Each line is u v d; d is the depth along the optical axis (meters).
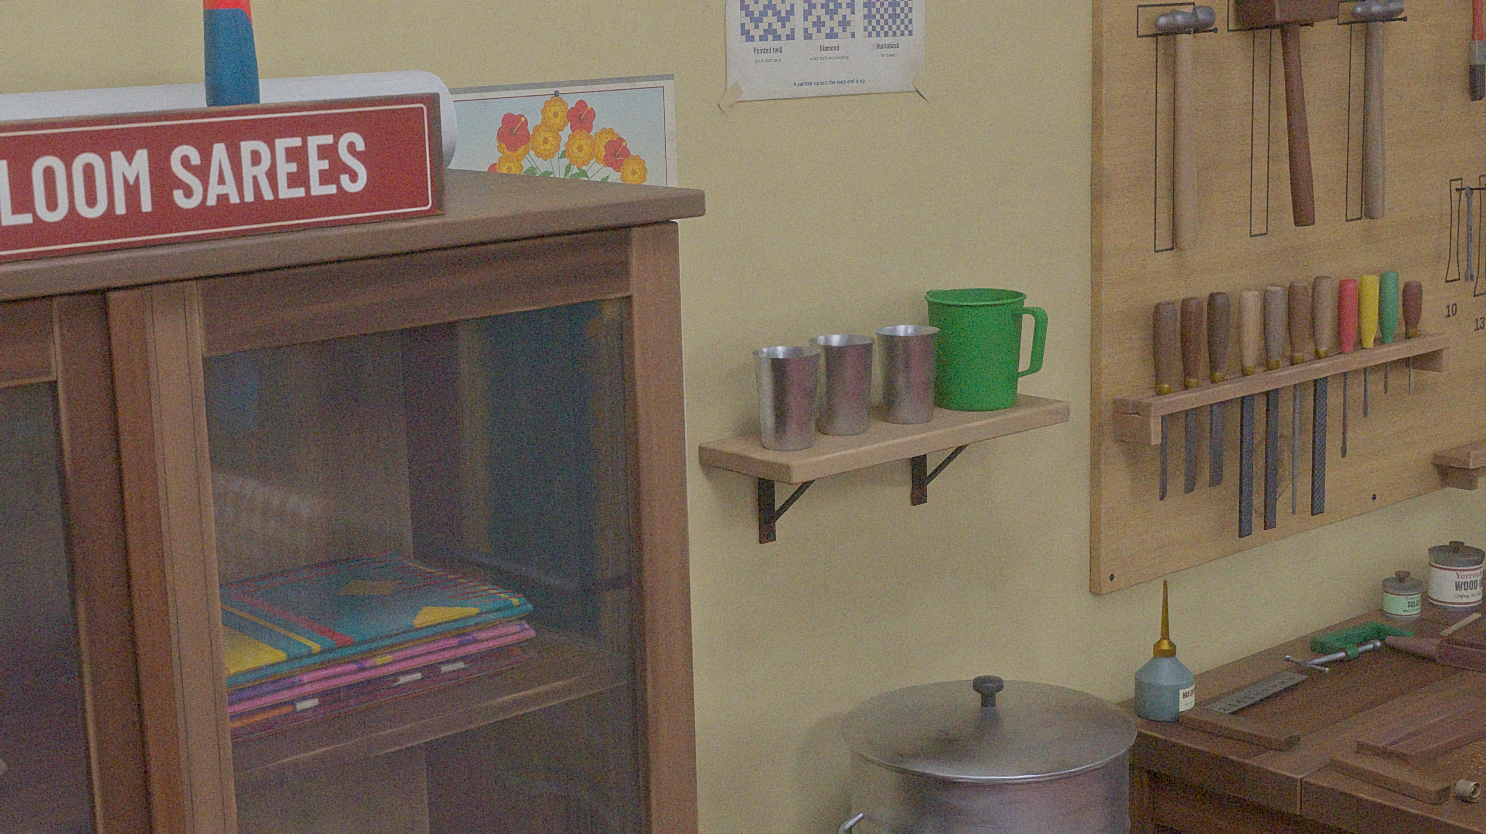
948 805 2.274
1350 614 3.250
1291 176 2.877
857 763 2.368
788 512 2.468
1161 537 2.892
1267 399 2.950
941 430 2.398
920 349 2.407
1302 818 2.633
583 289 1.731
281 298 1.556
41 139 1.429
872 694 2.596
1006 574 2.727
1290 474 3.067
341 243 1.566
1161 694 2.785
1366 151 3.051
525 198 1.749
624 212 1.731
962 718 2.366
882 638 2.595
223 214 1.521
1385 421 3.209
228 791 1.579
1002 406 2.494
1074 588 2.818
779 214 2.401
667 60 2.272
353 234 1.572
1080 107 2.706
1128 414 2.775
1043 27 2.643
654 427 1.797
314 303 1.574
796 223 2.420
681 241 2.315
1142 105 2.753
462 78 2.110
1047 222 2.694
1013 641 2.753
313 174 1.563
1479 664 2.953
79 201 1.451
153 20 1.895
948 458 2.548
